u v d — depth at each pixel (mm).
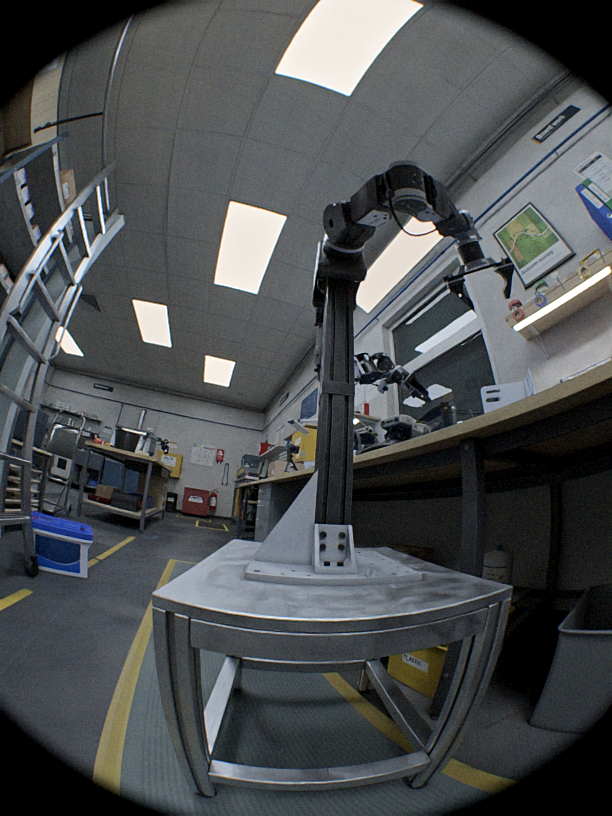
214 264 2527
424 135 1058
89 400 5097
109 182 1331
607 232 384
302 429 2701
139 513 2390
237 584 265
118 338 3894
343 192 1697
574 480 647
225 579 277
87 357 4534
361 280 567
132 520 2815
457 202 1431
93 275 2436
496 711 191
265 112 1020
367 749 193
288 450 1938
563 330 767
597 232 472
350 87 787
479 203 1219
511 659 391
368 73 650
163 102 762
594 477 560
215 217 1956
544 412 344
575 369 709
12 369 830
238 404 6628
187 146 1219
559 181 569
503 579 663
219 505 5687
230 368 4827
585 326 651
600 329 576
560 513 646
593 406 267
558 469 711
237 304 3174
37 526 683
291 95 885
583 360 670
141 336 3857
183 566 1527
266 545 380
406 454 698
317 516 403
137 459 2461
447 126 921
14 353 850
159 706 254
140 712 206
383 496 1668
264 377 5123
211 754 114
